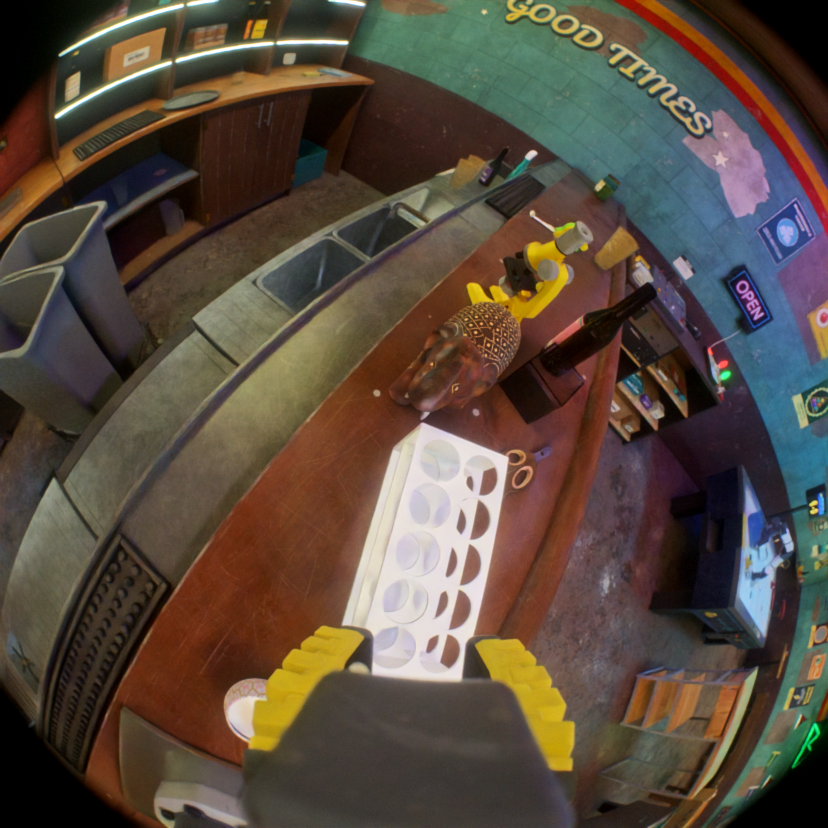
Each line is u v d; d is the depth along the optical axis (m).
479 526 0.379
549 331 0.581
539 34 0.823
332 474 0.335
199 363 0.552
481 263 0.577
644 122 0.992
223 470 0.307
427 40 1.081
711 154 0.874
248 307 0.639
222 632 0.222
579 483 0.445
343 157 2.094
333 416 0.359
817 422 1.276
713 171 0.943
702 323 1.658
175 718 0.143
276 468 0.312
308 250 0.774
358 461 0.352
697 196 1.126
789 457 1.660
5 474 0.507
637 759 1.077
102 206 0.450
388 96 1.534
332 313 0.436
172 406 0.500
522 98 1.242
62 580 0.252
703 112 0.705
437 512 0.360
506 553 0.379
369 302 0.469
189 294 1.340
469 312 0.337
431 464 0.379
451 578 0.298
